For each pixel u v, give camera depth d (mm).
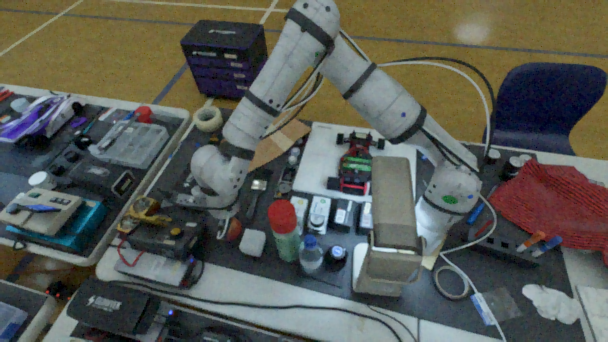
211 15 3382
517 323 704
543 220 847
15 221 813
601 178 939
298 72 497
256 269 817
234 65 2124
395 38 2875
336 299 762
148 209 908
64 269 1620
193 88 2563
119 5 3682
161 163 1112
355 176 924
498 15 3034
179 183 923
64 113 1210
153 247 785
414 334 705
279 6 3427
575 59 2520
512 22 2937
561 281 756
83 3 3778
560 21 2900
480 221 868
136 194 1010
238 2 3550
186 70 2736
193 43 2060
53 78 2775
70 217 858
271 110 514
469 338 694
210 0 3627
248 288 791
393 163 662
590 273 767
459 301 740
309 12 469
